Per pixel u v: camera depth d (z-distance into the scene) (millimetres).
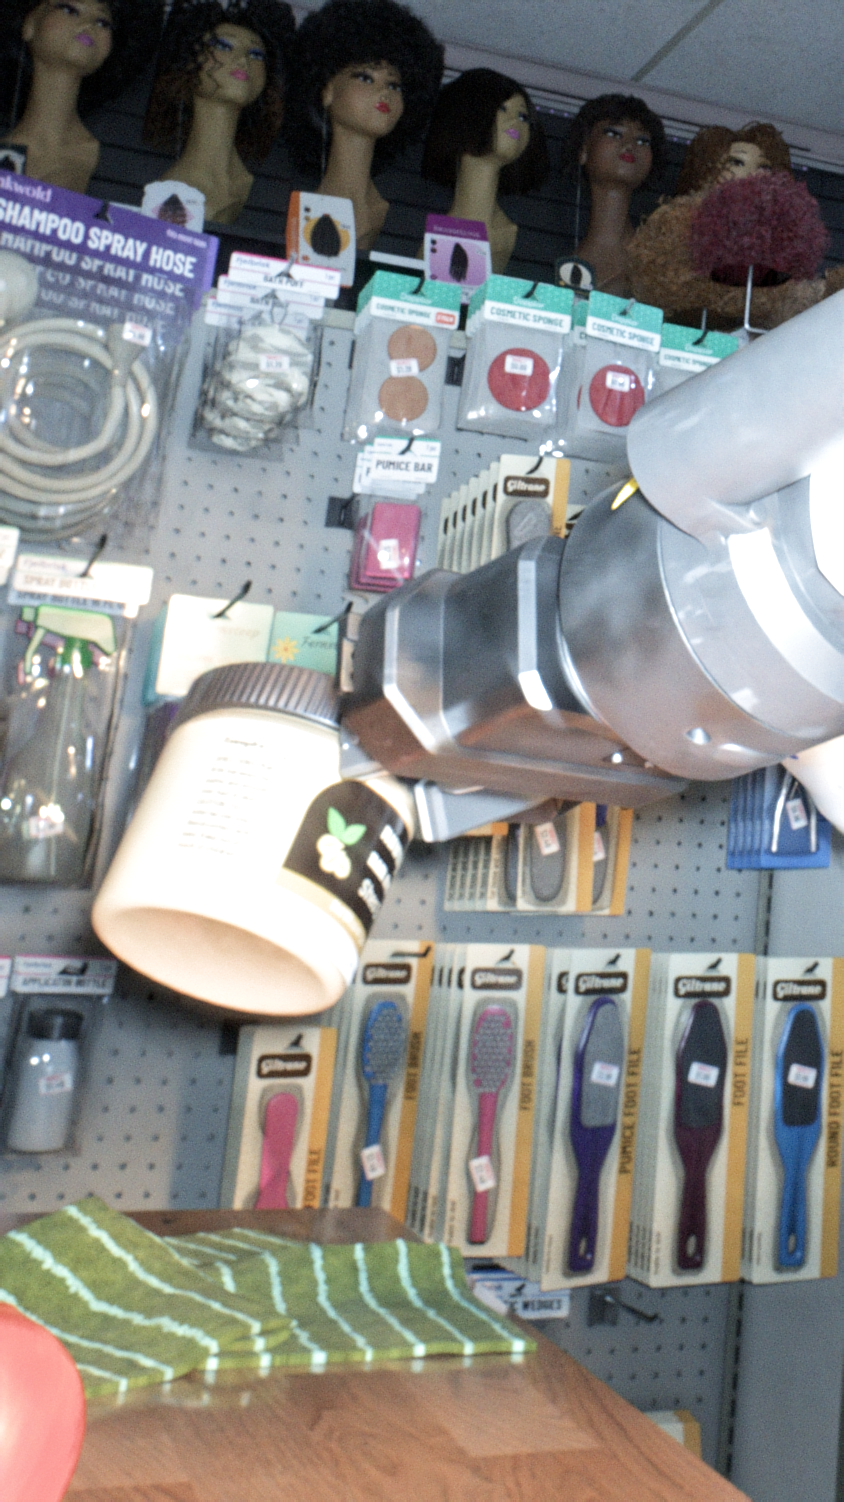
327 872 597
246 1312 890
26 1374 618
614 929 2049
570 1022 1724
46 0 3586
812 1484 1800
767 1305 1952
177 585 1943
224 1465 732
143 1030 1827
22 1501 600
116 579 1787
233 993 625
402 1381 860
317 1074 1628
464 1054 1697
